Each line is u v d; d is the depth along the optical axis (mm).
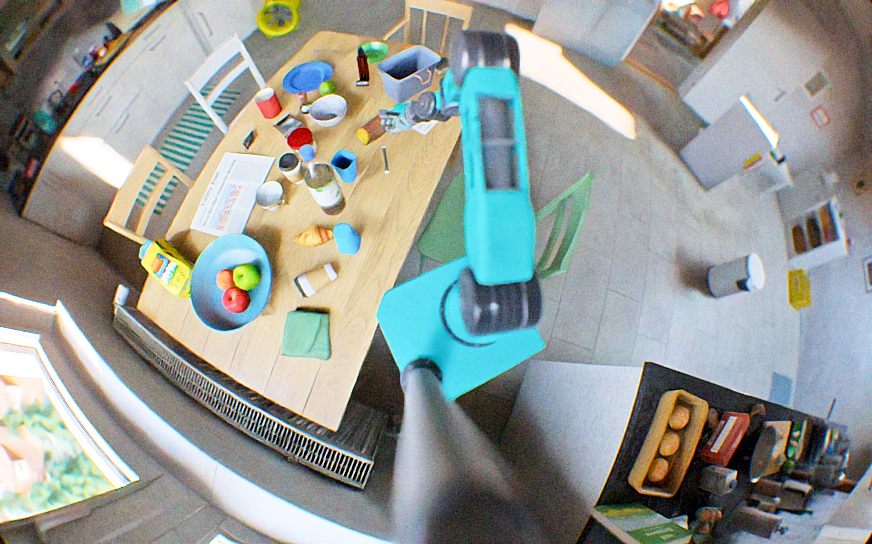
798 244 1828
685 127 2178
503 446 1325
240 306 707
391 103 980
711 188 1890
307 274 747
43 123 601
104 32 849
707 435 599
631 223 1788
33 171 628
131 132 1406
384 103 978
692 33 2543
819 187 1444
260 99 883
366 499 661
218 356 719
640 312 1632
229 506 438
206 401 685
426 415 198
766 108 1536
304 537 441
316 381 733
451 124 971
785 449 572
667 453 547
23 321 314
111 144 1259
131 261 1446
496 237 402
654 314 1635
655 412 612
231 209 827
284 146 906
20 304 303
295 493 551
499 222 397
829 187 1303
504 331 452
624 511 495
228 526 395
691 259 1771
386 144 930
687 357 1576
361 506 615
